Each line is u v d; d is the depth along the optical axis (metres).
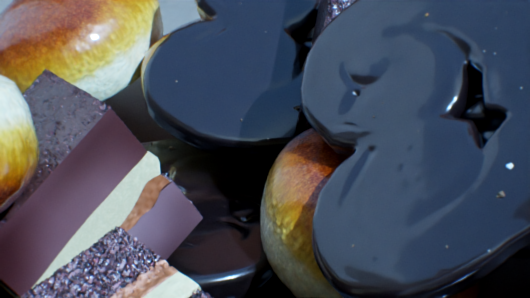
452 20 0.486
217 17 0.587
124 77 0.633
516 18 0.474
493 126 0.467
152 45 0.645
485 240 0.431
